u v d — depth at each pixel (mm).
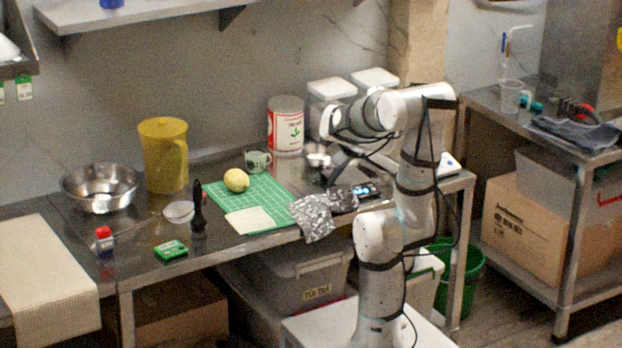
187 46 3409
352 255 3399
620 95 4031
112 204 3162
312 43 3681
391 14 3811
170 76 3420
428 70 3879
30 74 2882
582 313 4201
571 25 3987
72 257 2984
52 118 3250
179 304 3406
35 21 3091
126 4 3084
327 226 3205
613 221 4079
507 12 4143
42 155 3284
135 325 3297
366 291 2831
